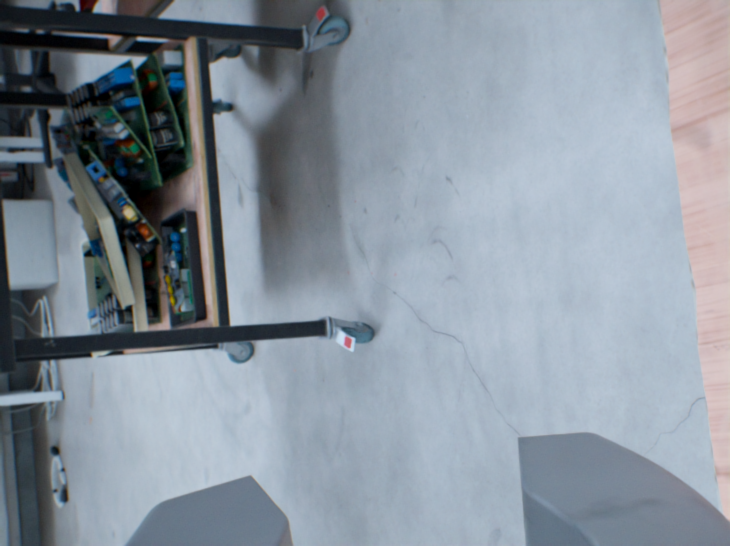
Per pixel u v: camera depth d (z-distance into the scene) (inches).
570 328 77.74
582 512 5.87
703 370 20.60
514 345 83.52
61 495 205.10
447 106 89.01
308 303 113.29
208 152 95.24
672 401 69.66
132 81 94.56
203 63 95.30
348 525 109.09
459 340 89.89
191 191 97.28
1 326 85.45
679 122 20.68
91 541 193.97
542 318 80.38
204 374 140.41
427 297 93.61
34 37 111.19
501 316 84.69
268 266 121.18
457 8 86.85
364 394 104.37
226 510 6.49
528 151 80.41
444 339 91.80
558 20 76.53
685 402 68.70
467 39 85.98
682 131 20.63
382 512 102.97
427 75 91.21
